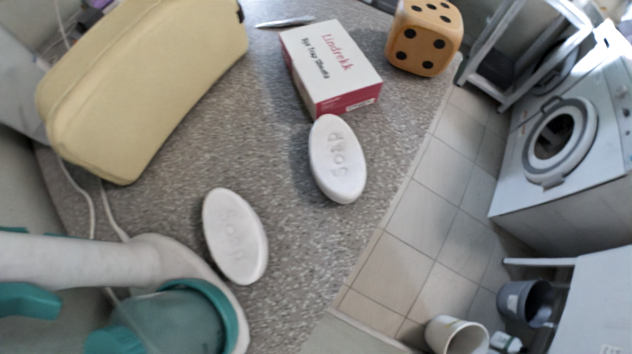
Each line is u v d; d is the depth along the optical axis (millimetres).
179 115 234
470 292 1044
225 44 241
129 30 132
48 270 60
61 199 182
